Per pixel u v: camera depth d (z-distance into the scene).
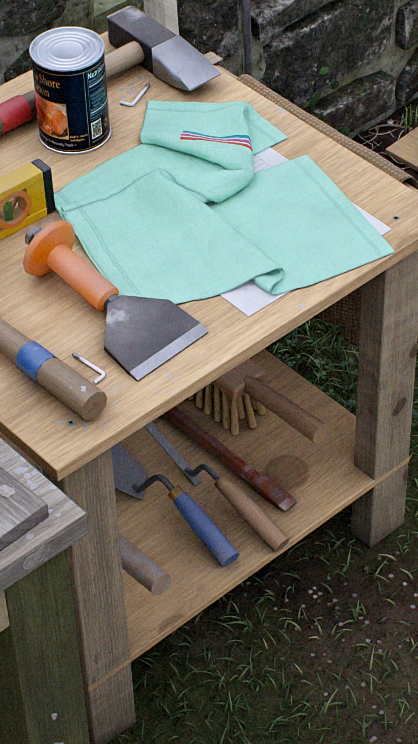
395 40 2.947
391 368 2.163
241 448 2.326
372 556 2.367
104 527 1.923
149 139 2.130
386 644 2.265
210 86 2.221
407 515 2.414
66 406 1.838
